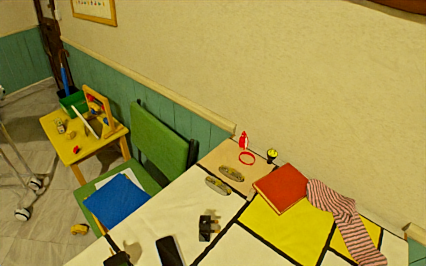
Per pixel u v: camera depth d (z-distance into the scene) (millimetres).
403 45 319
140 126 993
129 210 936
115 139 1373
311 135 561
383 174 456
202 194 535
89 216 891
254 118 673
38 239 1170
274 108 605
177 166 860
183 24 686
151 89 1001
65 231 1255
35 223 1254
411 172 400
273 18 483
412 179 403
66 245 1181
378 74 379
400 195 438
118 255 350
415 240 432
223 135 802
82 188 1005
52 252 1124
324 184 555
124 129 1372
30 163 1678
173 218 477
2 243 1091
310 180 546
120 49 1047
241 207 511
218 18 587
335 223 476
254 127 691
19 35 2206
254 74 598
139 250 411
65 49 1686
